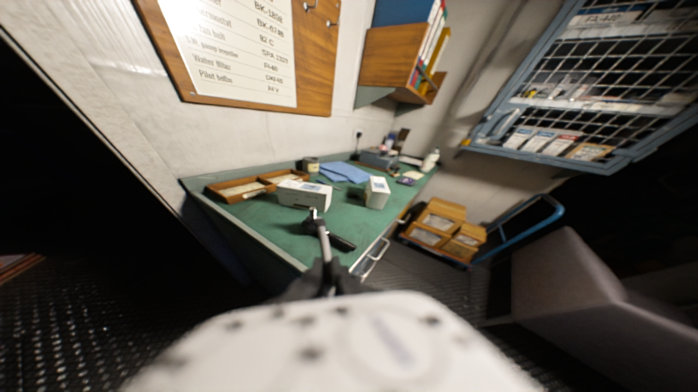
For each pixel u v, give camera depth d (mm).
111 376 612
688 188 1637
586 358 622
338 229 405
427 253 1419
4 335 671
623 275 1221
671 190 1572
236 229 374
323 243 142
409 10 548
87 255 1018
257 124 506
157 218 1384
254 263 569
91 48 252
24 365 609
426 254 1406
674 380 489
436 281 1173
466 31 871
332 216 452
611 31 541
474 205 1336
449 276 1227
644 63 666
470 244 1142
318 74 556
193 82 343
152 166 372
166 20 279
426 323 52
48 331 697
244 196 460
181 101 356
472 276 1255
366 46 645
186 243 1193
